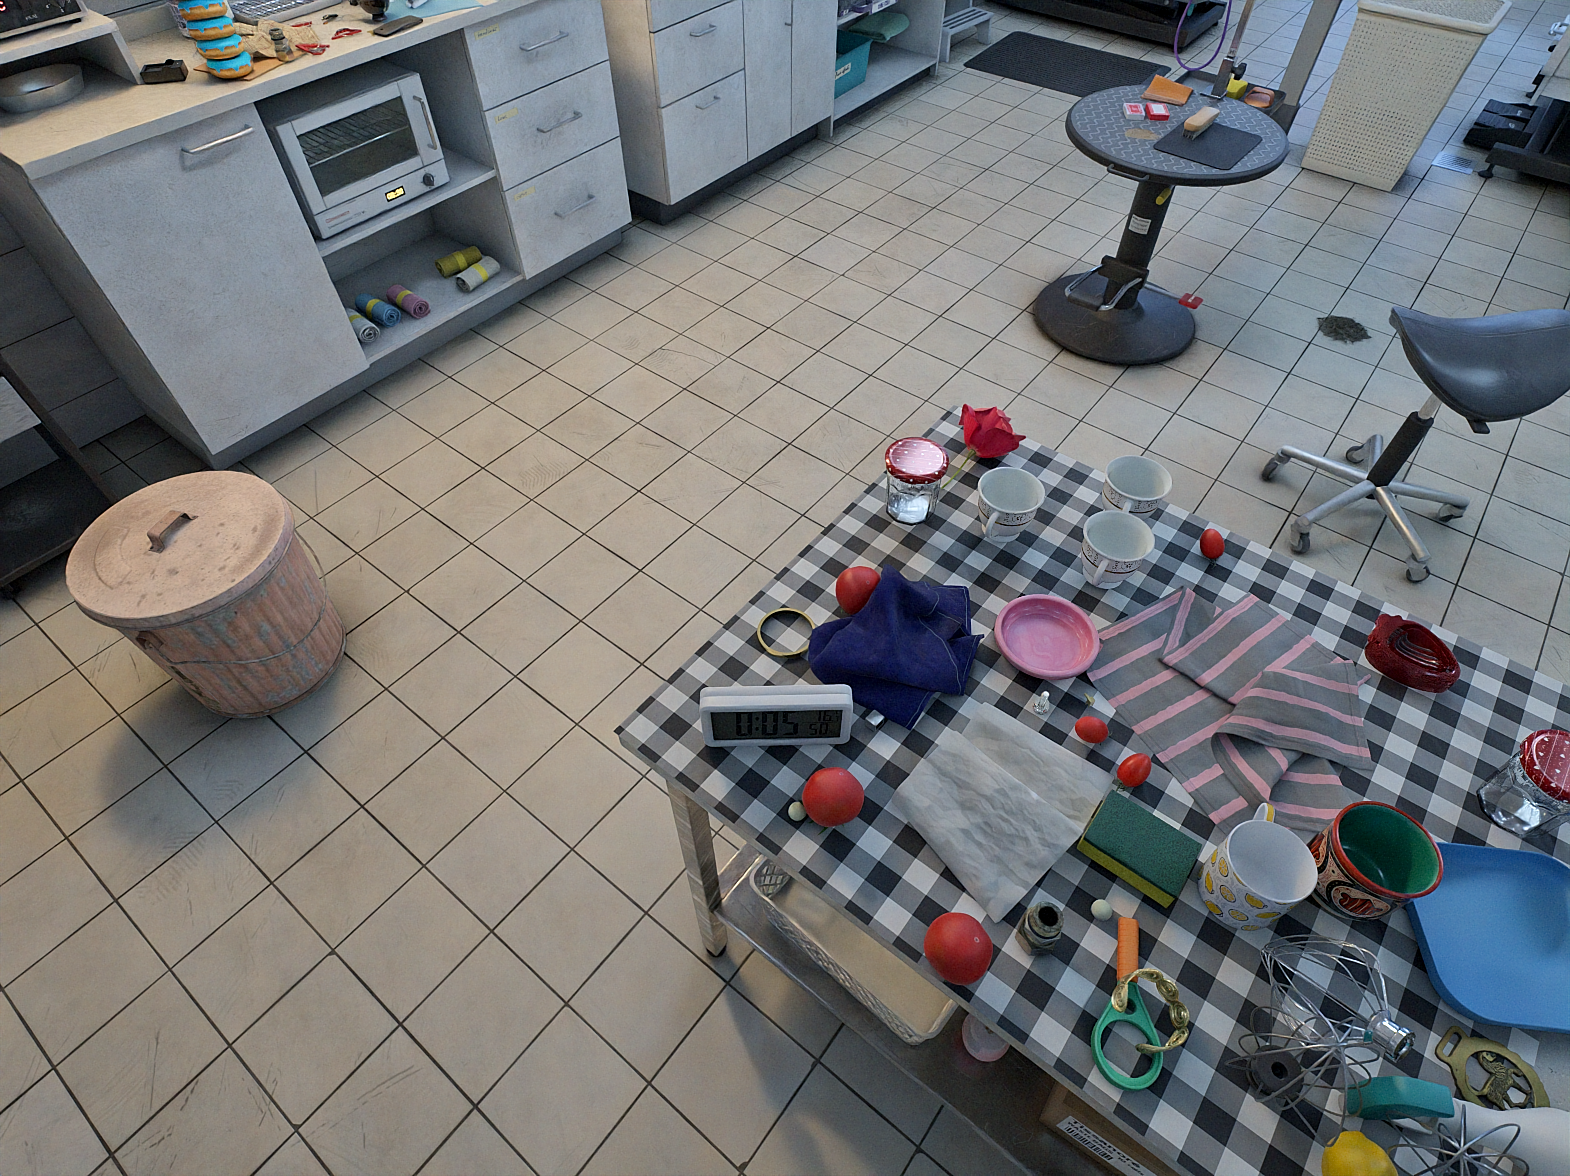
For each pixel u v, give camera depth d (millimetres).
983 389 2687
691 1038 1531
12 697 1977
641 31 2794
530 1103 1468
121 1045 1524
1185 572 1160
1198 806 948
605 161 2911
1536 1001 820
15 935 1643
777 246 3222
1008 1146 1225
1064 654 1065
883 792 958
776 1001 1570
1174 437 2545
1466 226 3317
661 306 2973
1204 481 2427
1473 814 942
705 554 2254
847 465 2468
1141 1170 1130
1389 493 2214
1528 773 873
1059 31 4602
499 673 2019
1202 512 2351
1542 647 2068
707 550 2263
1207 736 1001
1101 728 977
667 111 2971
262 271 2215
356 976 1596
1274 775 953
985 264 3143
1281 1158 743
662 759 984
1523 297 3010
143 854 1743
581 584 2189
